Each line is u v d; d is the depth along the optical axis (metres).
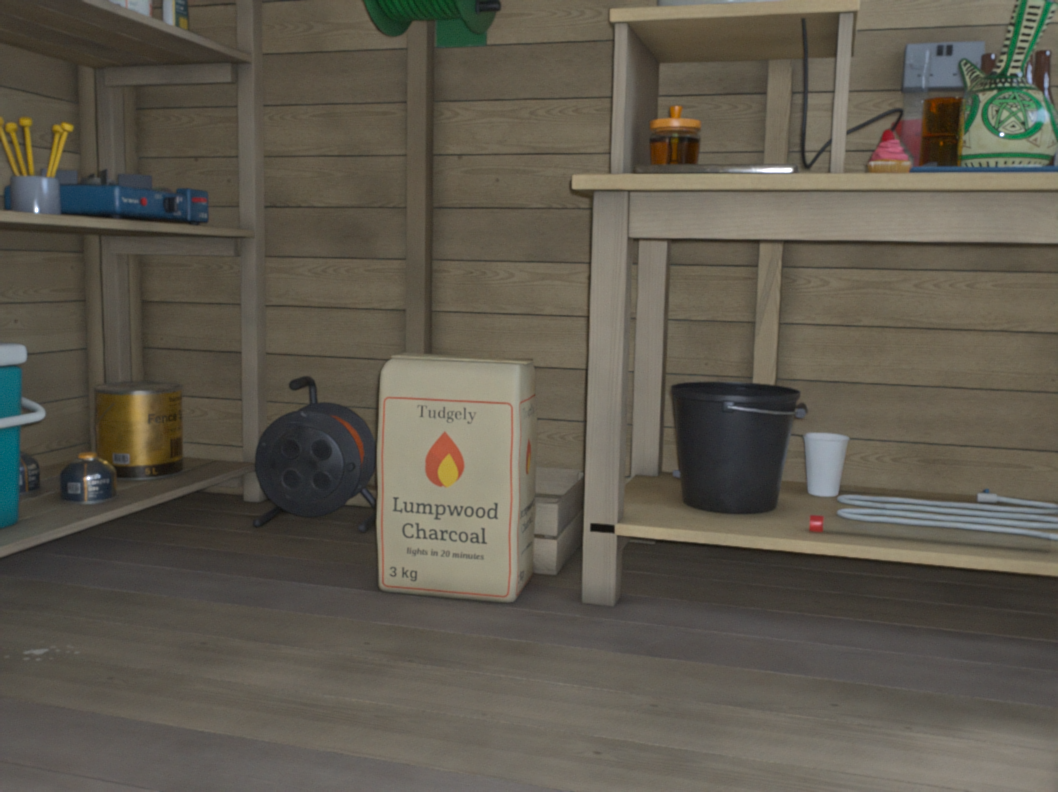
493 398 1.756
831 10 1.700
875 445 2.194
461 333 2.424
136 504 2.064
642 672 1.505
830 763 1.238
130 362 2.621
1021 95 1.633
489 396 1.758
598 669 1.513
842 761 1.243
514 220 2.355
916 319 2.141
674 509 1.890
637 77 1.921
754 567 2.057
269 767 1.197
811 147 2.157
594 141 2.282
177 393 2.324
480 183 2.367
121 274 2.567
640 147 1.991
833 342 2.192
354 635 1.630
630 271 1.757
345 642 1.599
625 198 1.702
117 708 1.345
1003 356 2.103
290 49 2.458
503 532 1.778
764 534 1.723
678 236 1.695
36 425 2.455
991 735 1.323
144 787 1.147
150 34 2.098
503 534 1.778
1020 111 1.620
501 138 2.340
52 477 2.282
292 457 2.236
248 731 1.288
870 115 2.118
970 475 2.148
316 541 2.177
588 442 1.770
